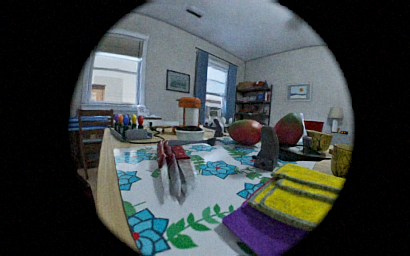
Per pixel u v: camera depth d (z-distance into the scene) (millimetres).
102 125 1430
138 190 147
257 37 2737
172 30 2449
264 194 122
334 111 2266
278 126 390
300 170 152
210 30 2612
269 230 90
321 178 124
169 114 2682
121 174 181
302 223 77
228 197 148
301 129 347
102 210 104
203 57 2879
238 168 234
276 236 83
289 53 3125
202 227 103
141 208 118
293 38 2540
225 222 100
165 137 496
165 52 2437
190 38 2754
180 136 400
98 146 1361
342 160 161
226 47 3341
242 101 3843
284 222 90
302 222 77
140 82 2220
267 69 3646
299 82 3018
